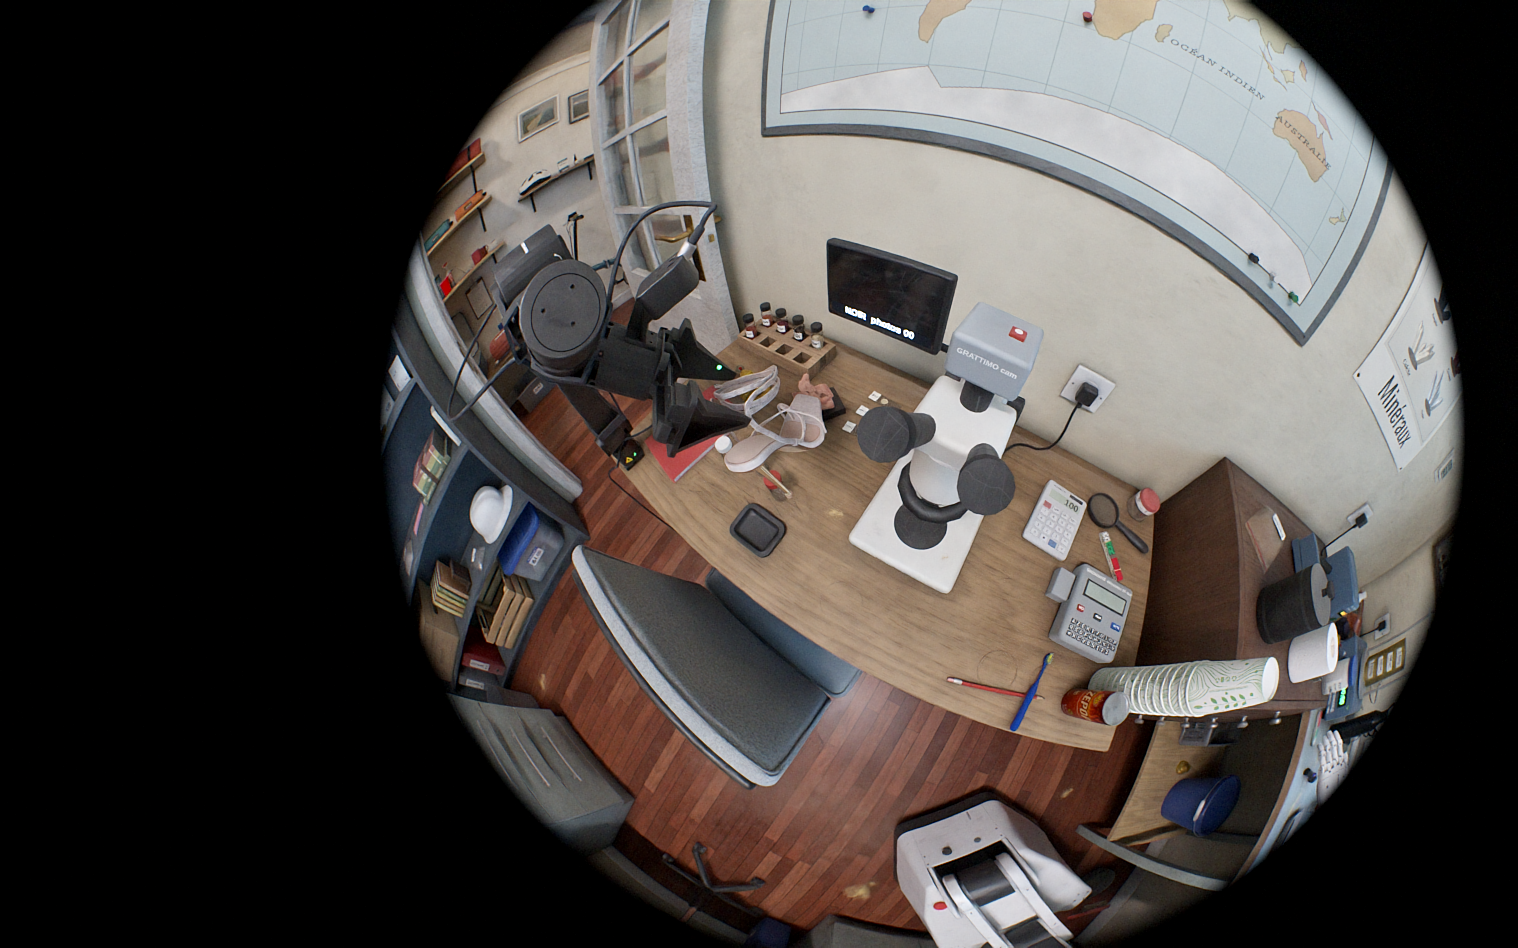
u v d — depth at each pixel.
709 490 0.515
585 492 1.039
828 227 0.565
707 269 0.649
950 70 0.260
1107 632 0.422
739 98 0.360
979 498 0.177
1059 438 0.664
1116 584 0.476
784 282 0.734
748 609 0.629
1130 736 0.803
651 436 0.538
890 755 0.758
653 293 0.159
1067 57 0.187
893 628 0.441
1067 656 0.437
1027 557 0.542
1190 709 0.202
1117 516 0.606
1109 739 0.338
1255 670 0.151
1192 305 0.362
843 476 0.583
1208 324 0.364
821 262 0.641
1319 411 0.289
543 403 1.227
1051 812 0.604
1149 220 0.312
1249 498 0.429
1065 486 0.647
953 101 0.301
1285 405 0.341
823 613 0.436
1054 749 0.796
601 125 0.333
